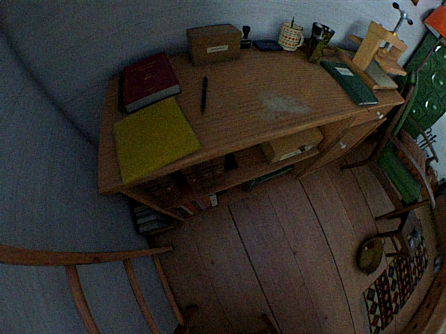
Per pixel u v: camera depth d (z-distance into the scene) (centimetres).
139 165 26.9
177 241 95.0
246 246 95.5
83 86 36.9
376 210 104.7
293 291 83.2
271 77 39.3
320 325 70.4
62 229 29.4
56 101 33.7
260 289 84.4
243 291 83.9
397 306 62.8
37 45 14.2
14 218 13.3
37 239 18.8
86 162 52.3
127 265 42.5
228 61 41.8
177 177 63.6
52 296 14.9
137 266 63.6
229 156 69.0
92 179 54.1
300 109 34.8
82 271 30.1
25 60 13.9
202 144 30.1
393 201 78.9
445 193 73.0
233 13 37.0
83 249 35.2
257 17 40.0
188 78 38.0
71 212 36.0
